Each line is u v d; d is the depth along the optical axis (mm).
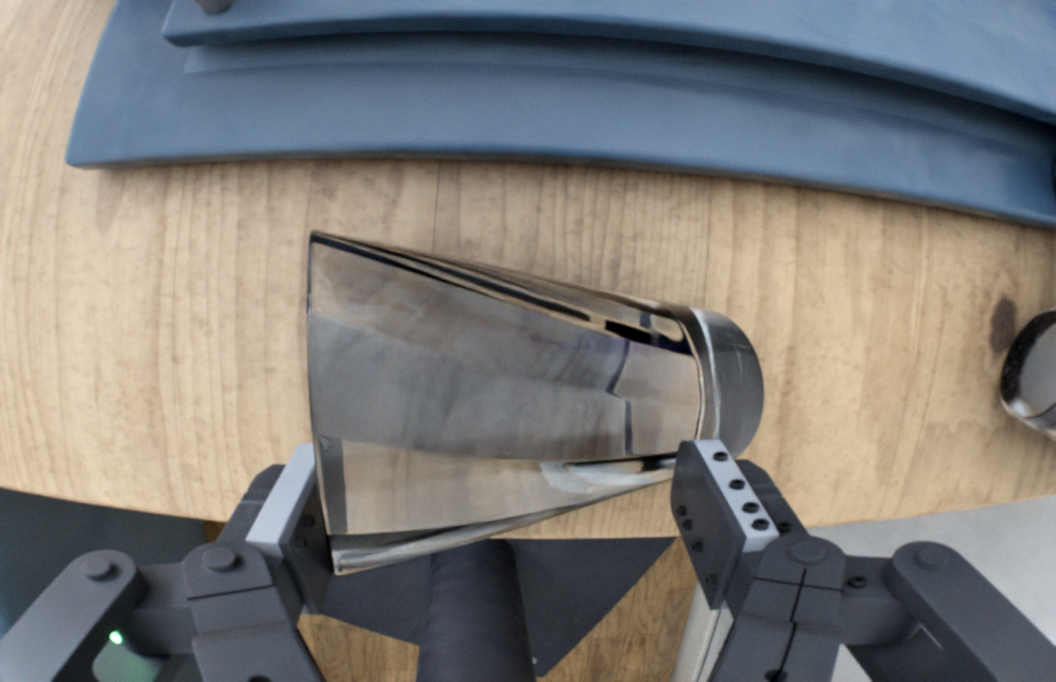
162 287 163
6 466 164
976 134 156
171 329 165
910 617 74
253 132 141
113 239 160
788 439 183
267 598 71
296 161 162
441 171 166
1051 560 330
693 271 174
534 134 147
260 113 140
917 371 184
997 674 50
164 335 165
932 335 183
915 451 188
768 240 175
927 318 182
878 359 183
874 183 156
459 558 864
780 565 79
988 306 184
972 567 73
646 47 146
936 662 72
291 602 86
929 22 122
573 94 146
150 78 136
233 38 124
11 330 159
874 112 153
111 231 159
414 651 1015
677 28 123
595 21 122
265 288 166
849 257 178
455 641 619
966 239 181
